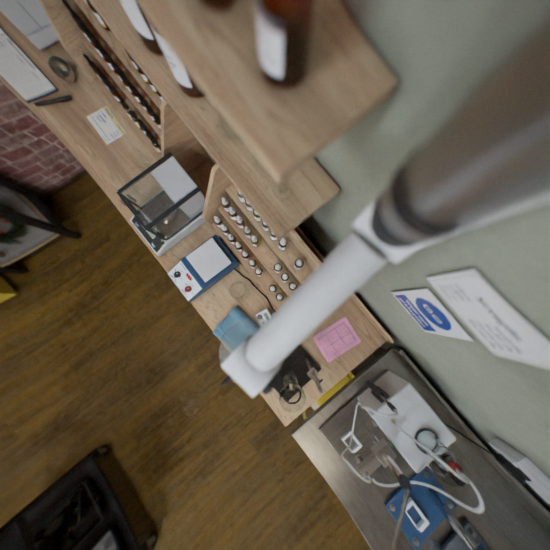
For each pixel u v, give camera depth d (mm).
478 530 1208
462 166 203
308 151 365
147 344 2150
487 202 215
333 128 368
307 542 2033
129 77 1213
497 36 291
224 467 2071
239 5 381
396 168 493
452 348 812
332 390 1733
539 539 1211
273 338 492
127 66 1110
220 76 374
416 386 1251
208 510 2048
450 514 1101
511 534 1210
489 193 205
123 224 2234
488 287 493
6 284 2129
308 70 375
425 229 290
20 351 2147
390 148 472
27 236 2051
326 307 452
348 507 1207
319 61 376
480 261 476
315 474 2068
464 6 298
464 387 949
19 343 2152
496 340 586
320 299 446
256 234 1154
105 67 1215
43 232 2054
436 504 1152
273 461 2075
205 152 1285
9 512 2065
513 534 1210
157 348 2147
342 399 1245
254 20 380
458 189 219
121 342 2151
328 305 450
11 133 1843
